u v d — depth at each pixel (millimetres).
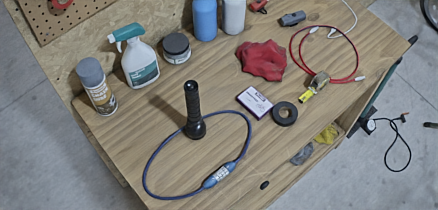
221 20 1248
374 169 1881
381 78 1361
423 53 2271
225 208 938
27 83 2157
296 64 1159
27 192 1814
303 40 1200
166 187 966
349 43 1203
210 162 1001
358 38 1215
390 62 1166
